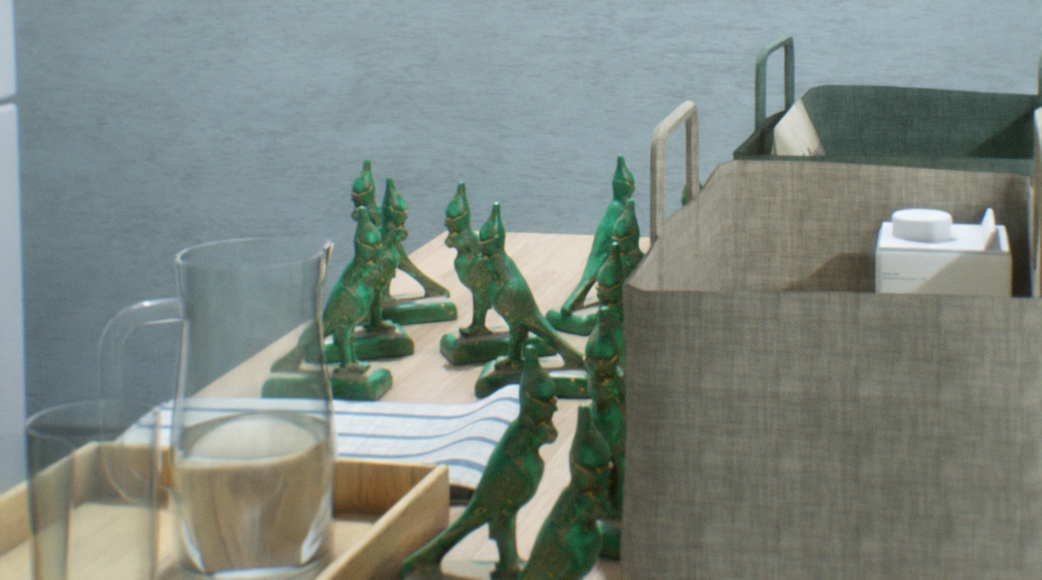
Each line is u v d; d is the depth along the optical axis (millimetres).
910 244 1092
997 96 1514
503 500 1109
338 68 3903
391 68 3879
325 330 1549
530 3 3803
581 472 989
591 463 989
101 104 4021
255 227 3976
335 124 3917
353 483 1267
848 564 853
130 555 1204
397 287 1927
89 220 4053
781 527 857
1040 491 841
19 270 3536
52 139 4052
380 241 1671
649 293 858
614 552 1199
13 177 3508
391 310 1771
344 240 3938
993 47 3620
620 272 1390
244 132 3960
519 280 1551
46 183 4065
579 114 3805
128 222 4035
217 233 3995
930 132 1530
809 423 850
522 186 3845
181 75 3977
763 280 1187
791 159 1219
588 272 1766
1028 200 1145
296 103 3930
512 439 1111
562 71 3804
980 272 1077
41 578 1172
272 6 3919
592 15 3779
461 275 1652
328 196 3936
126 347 4064
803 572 857
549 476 1354
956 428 839
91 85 4021
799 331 846
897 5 3650
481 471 1322
